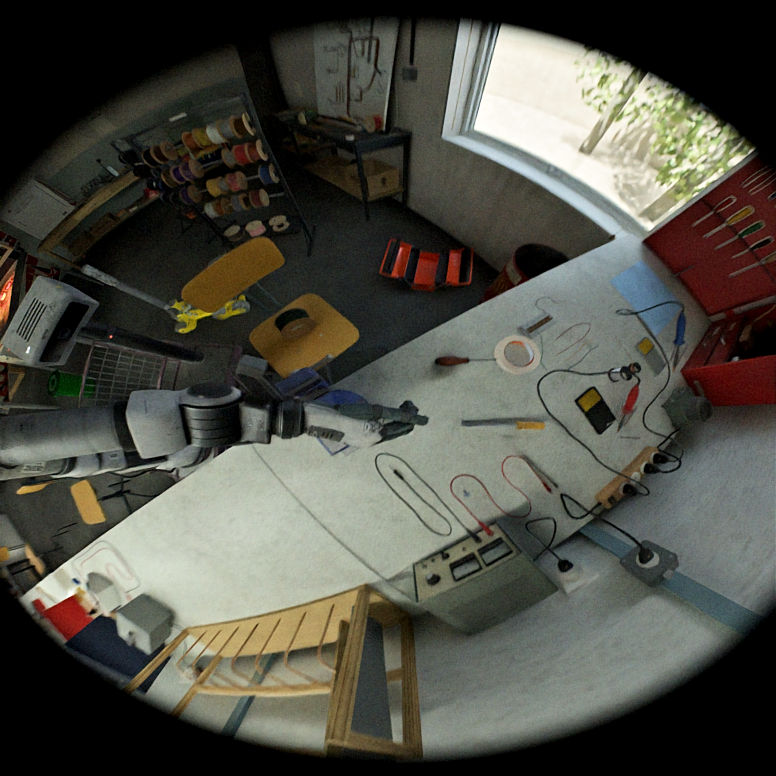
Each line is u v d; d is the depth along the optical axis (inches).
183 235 64.55
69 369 56.75
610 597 9.75
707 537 8.41
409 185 54.37
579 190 27.83
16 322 4.63
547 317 20.62
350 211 64.28
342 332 33.48
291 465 19.08
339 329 33.52
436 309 58.72
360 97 25.78
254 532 18.06
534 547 17.88
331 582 17.36
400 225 63.12
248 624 15.43
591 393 19.41
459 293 59.45
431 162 40.96
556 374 20.25
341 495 18.75
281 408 9.09
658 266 22.75
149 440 5.84
